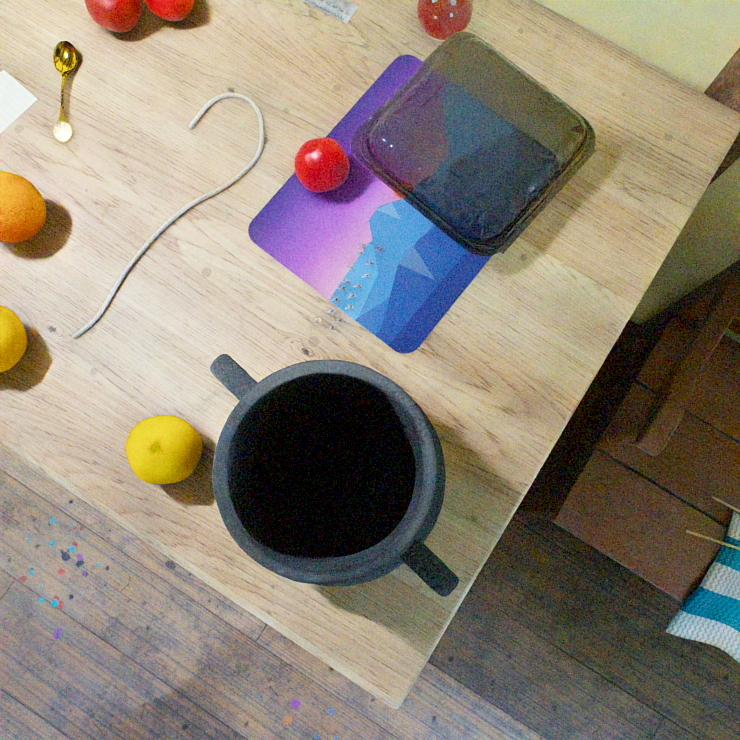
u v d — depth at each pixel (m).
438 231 0.769
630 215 0.775
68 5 0.825
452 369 0.742
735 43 0.729
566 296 0.757
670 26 0.756
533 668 1.496
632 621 1.514
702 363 0.994
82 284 0.760
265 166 0.786
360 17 0.822
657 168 0.785
